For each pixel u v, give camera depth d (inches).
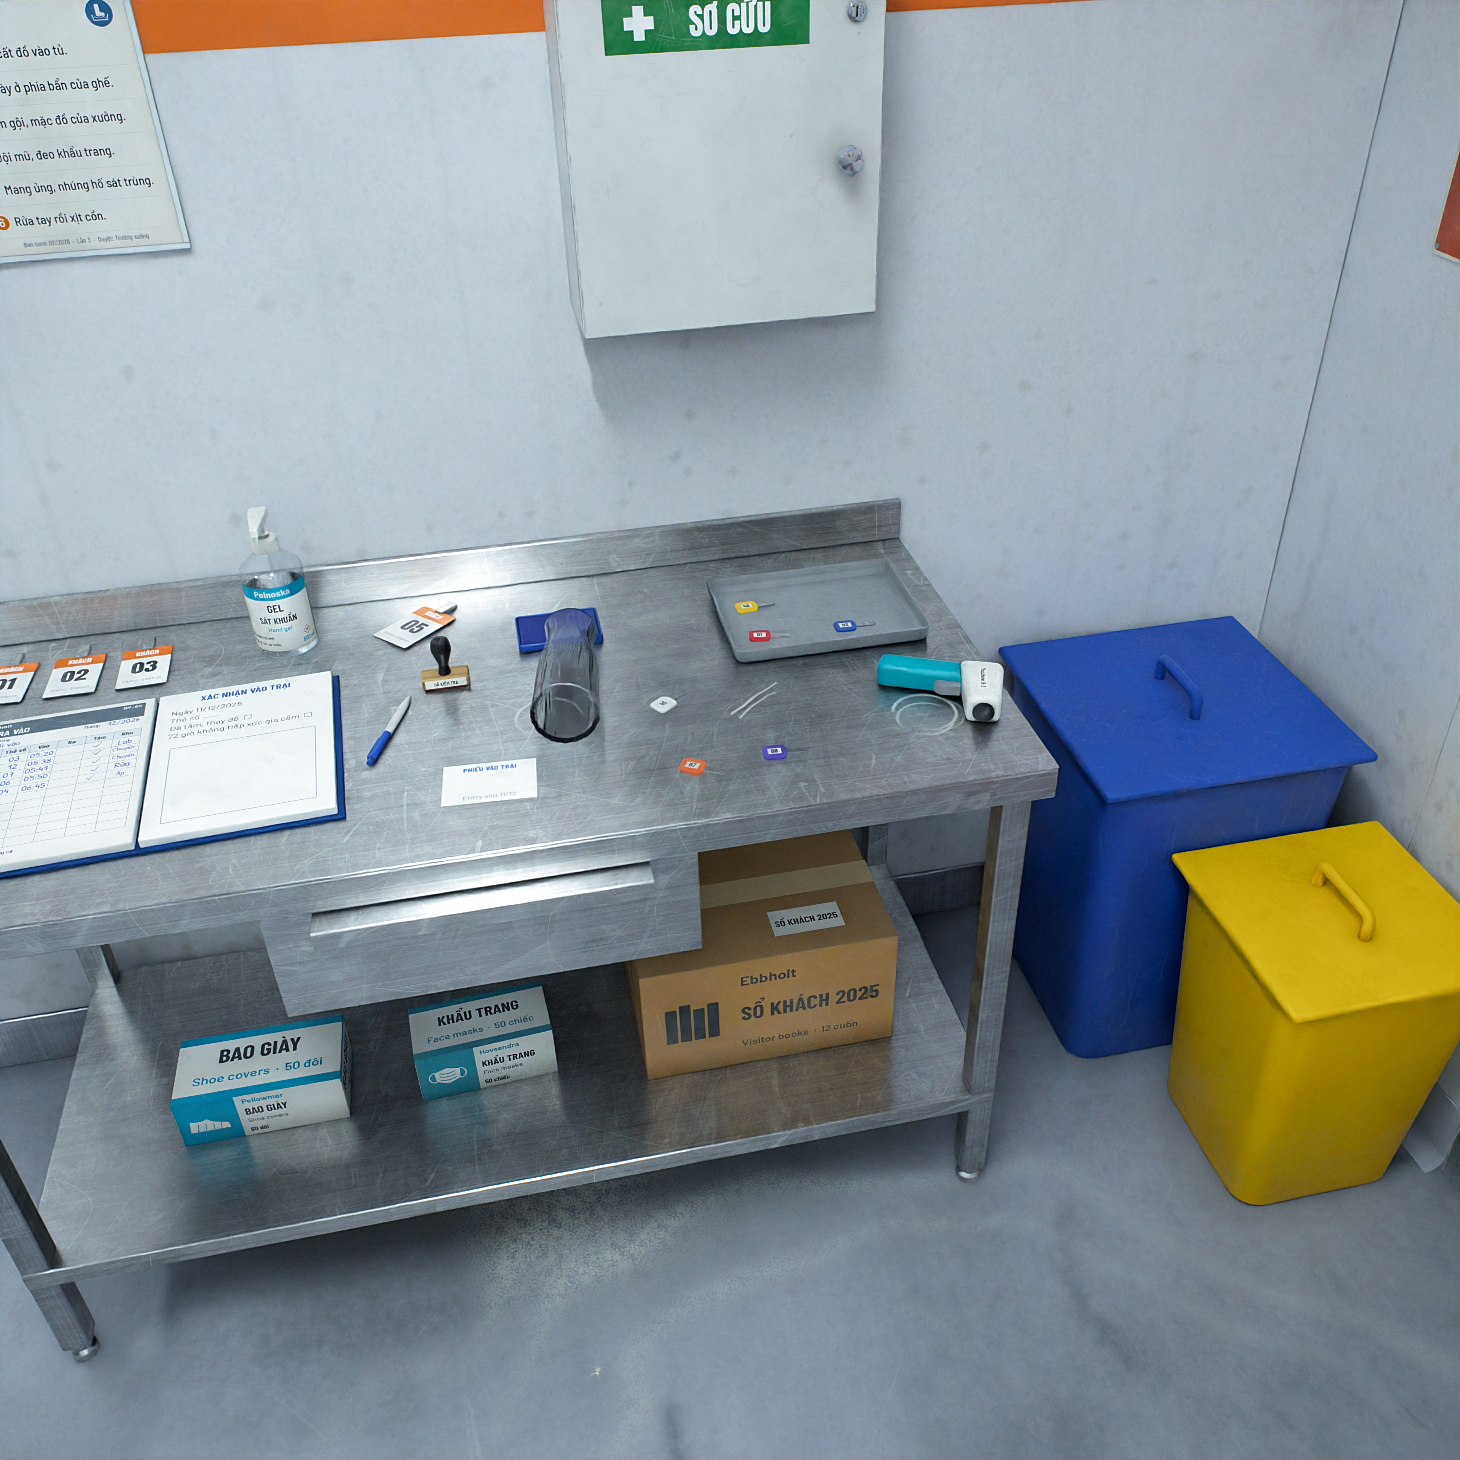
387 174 62.44
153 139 59.46
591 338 62.67
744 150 59.41
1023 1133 80.73
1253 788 73.31
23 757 61.03
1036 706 79.08
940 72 65.02
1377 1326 70.11
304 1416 67.57
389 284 65.17
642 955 60.97
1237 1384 67.75
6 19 55.92
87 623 70.72
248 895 54.27
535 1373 69.13
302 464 69.19
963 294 71.52
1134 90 67.43
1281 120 69.86
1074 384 75.84
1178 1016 79.05
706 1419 66.95
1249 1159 73.96
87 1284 73.95
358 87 60.21
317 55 59.19
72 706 65.52
